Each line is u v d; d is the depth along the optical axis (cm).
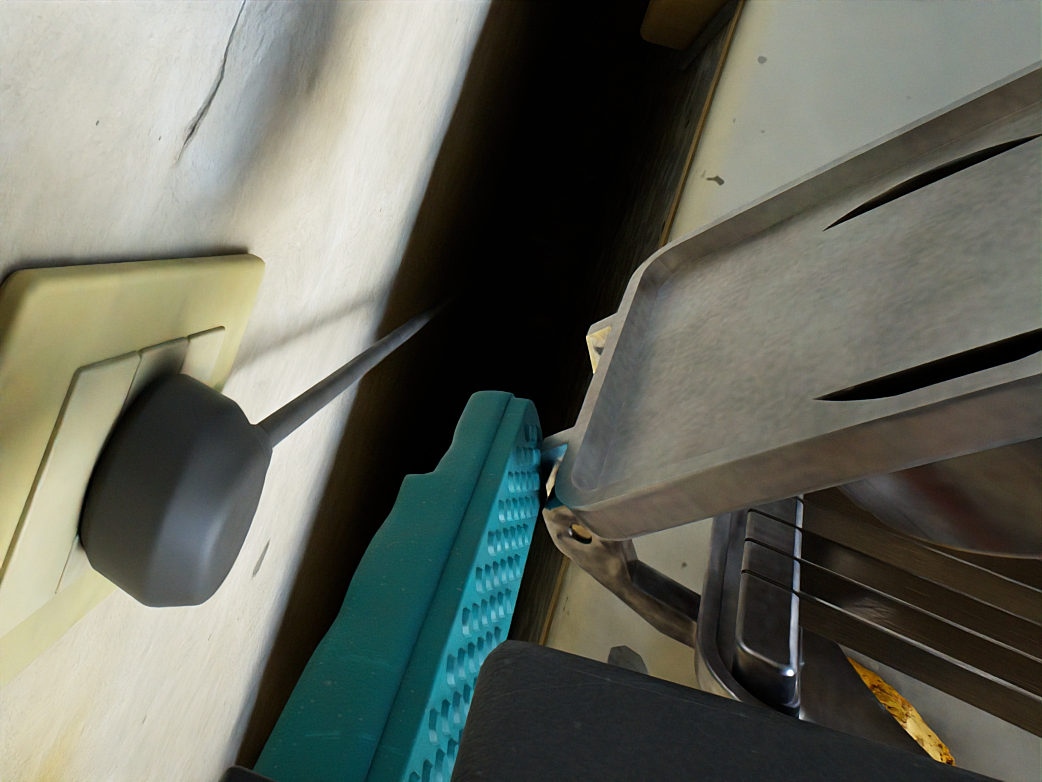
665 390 15.3
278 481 36.0
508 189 122.9
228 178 19.6
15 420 12.5
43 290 12.2
